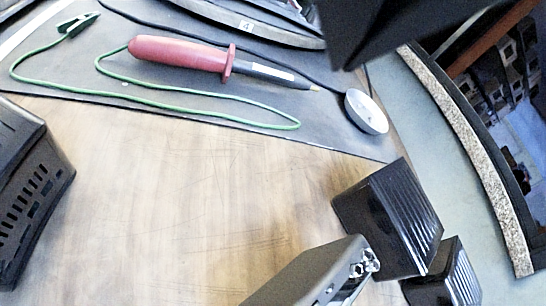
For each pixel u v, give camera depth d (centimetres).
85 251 10.6
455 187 32.4
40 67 13.3
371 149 34.2
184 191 16.7
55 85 13.4
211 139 20.6
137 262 12.3
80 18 17.2
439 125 36.6
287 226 19.8
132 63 19.8
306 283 10.6
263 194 20.3
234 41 31.8
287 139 25.6
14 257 6.6
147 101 18.1
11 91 10.7
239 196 19.0
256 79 28.7
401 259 17.6
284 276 14.3
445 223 33.1
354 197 20.8
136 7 25.3
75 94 14.7
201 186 17.7
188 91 21.4
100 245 11.4
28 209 7.6
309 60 41.3
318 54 45.9
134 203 14.1
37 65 13.1
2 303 5.5
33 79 12.4
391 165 22.0
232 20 29.2
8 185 5.8
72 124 13.8
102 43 18.9
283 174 22.8
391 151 38.1
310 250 17.0
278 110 26.6
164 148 17.6
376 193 18.7
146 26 24.0
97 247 11.2
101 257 11.1
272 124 25.4
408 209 19.6
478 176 28.6
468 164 30.5
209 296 13.5
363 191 19.8
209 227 16.3
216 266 14.9
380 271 19.7
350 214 21.6
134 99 17.5
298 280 11.8
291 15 35.1
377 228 19.3
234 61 23.3
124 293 10.8
